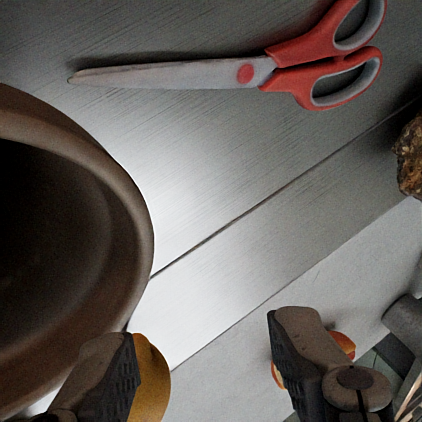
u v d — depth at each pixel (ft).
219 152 0.855
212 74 0.695
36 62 0.556
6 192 0.562
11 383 0.457
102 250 0.467
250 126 0.859
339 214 1.331
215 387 1.639
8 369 0.467
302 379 0.256
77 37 0.566
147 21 0.607
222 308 1.273
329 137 1.041
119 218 0.414
